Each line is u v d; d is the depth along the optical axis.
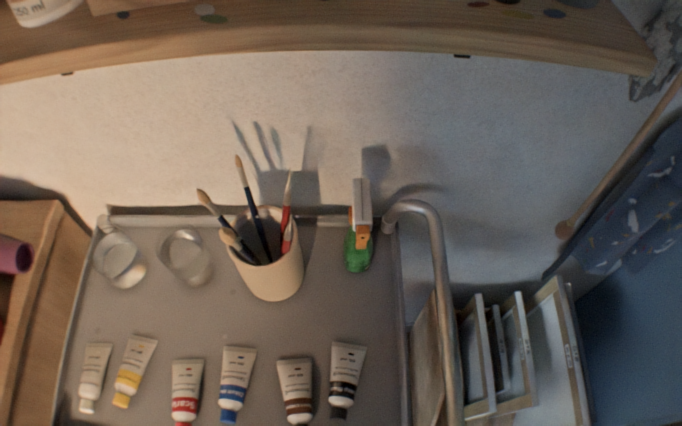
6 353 0.485
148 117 0.516
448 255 0.894
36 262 0.574
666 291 0.791
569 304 0.932
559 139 0.564
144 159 0.593
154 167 0.611
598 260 0.774
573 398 0.782
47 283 0.612
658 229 0.714
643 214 0.613
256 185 0.660
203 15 0.242
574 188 0.673
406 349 0.569
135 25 0.241
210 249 0.673
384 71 0.467
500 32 0.236
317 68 0.462
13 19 0.268
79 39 0.236
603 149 0.579
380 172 0.636
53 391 0.590
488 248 0.869
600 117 0.519
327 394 0.553
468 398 1.048
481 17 0.245
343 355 0.572
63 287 0.660
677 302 0.749
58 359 0.620
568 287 0.951
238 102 0.504
